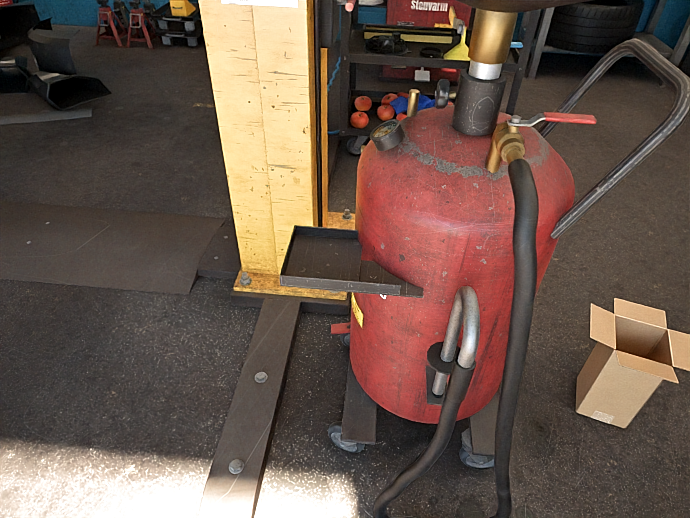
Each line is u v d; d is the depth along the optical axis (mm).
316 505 1103
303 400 1311
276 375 1311
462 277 759
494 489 1142
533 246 535
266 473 1156
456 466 1182
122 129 2512
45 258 1688
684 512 1114
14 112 2631
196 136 2475
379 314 906
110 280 1633
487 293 784
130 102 2774
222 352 1427
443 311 815
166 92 2899
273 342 1398
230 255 1714
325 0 1109
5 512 1073
